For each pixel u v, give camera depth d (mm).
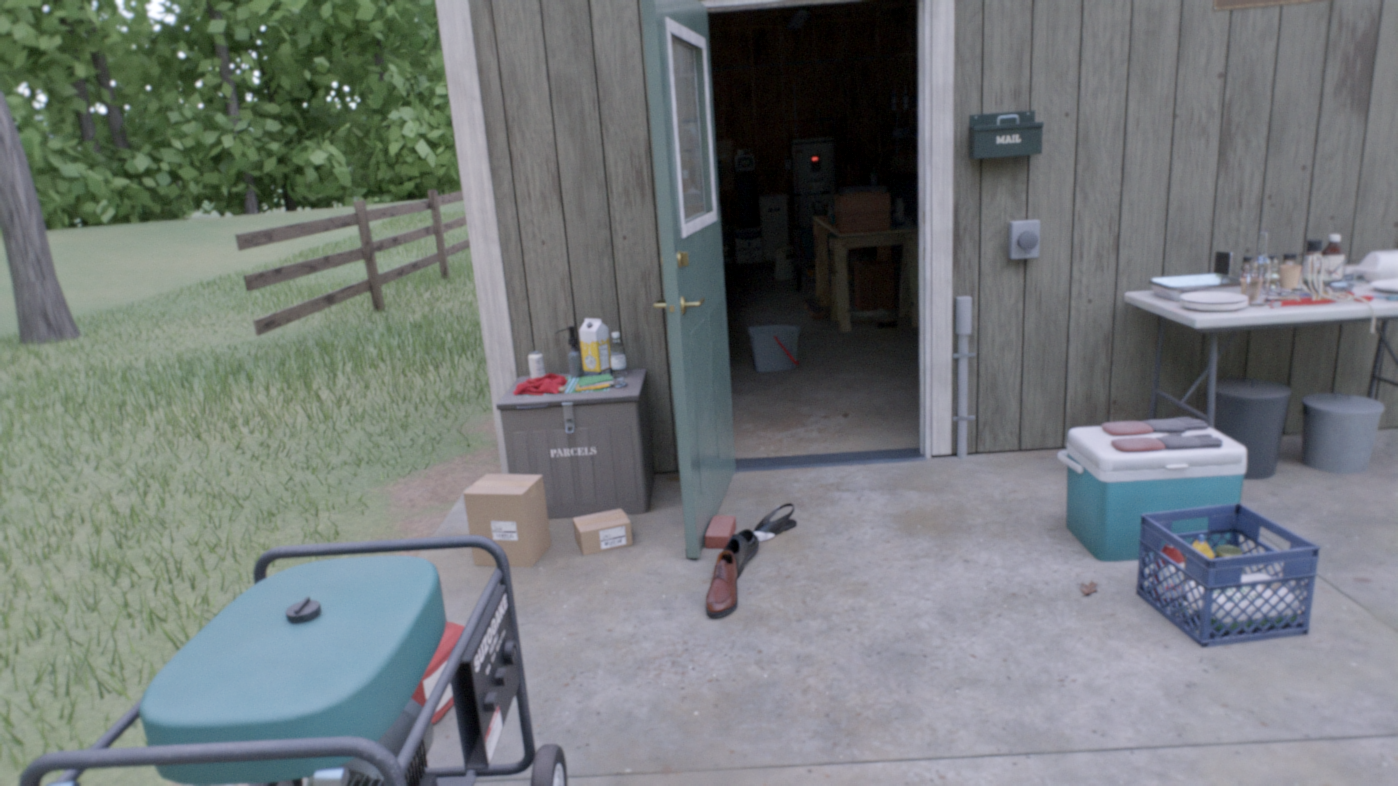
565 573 3282
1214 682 2385
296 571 1800
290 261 14529
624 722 2397
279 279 7831
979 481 3856
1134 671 2457
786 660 2629
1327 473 3675
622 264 3952
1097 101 3738
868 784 2102
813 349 6509
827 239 8776
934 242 3887
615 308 4007
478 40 3705
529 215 3899
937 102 3728
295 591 1699
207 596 3269
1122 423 3212
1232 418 3627
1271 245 3891
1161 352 3877
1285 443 4035
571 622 2933
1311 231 3872
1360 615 2645
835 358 6195
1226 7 3631
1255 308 3403
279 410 5839
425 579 1725
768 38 11382
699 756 2242
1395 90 3710
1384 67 3686
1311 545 2514
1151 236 3887
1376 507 3337
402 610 1608
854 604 2916
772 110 11621
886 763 2168
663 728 2361
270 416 5682
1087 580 2961
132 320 9878
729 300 8834
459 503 4038
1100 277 3939
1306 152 3783
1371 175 3805
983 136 3690
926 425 4125
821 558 3253
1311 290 3418
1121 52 3684
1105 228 3881
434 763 2288
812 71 11483
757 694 2477
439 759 2302
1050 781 2069
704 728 2348
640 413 3699
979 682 2458
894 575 3089
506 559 1918
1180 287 3591
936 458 4164
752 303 8574
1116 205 3853
